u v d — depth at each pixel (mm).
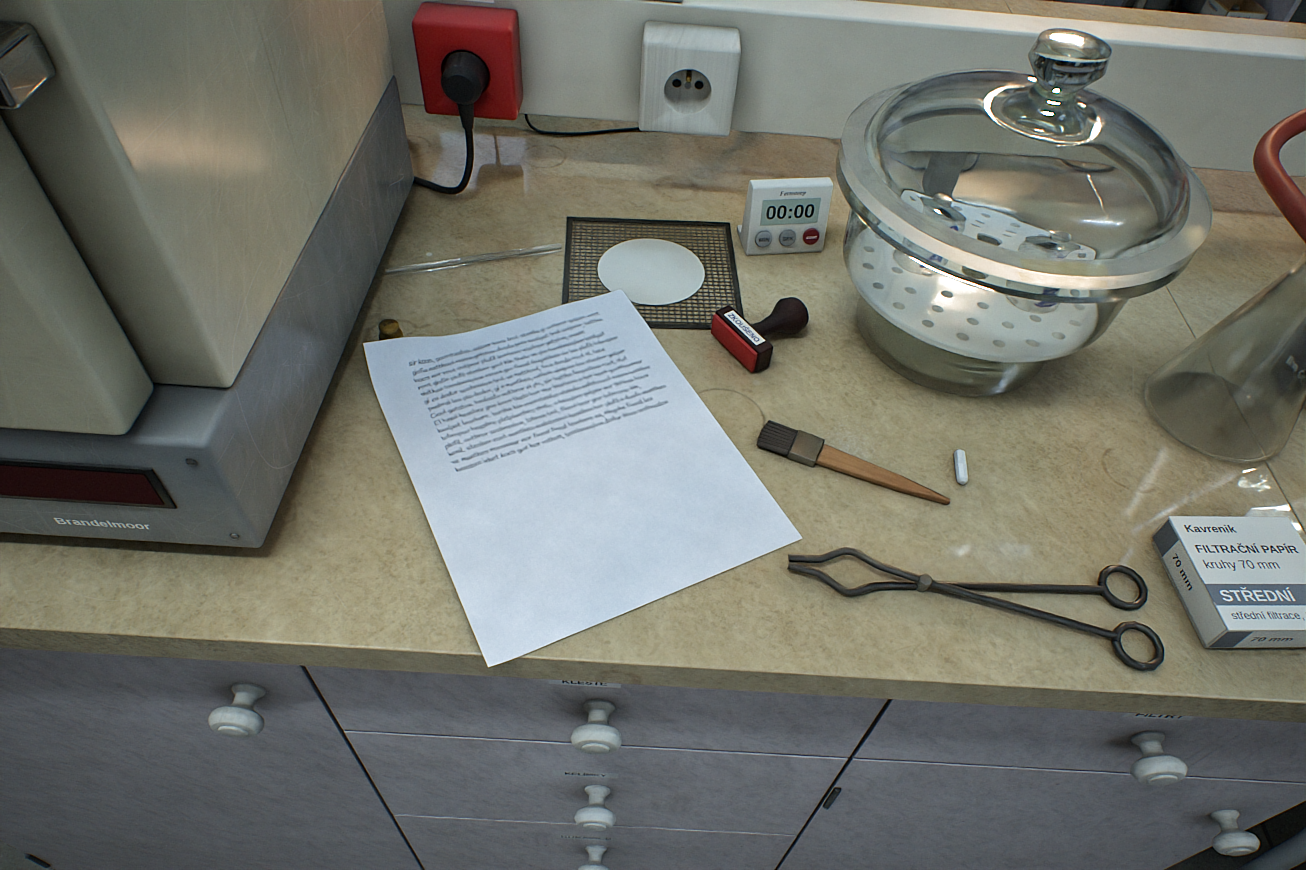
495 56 687
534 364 643
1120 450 629
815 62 725
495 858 906
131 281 395
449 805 769
